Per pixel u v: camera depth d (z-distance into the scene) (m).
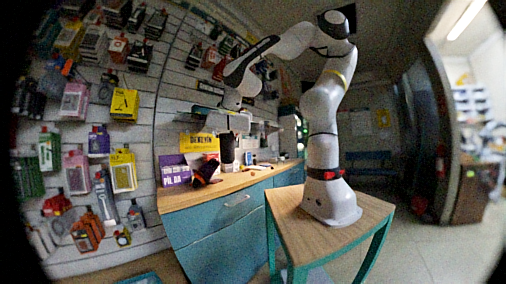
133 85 0.327
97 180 0.163
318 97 0.252
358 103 1.994
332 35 0.240
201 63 0.656
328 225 0.217
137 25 0.230
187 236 0.273
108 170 0.234
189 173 0.483
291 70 2.125
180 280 0.225
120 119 0.271
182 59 0.537
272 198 0.413
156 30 0.307
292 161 1.107
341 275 0.424
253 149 1.098
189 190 0.383
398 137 1.470
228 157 0.460
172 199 0.286
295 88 2.232
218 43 0.753
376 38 0.996
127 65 0.276
